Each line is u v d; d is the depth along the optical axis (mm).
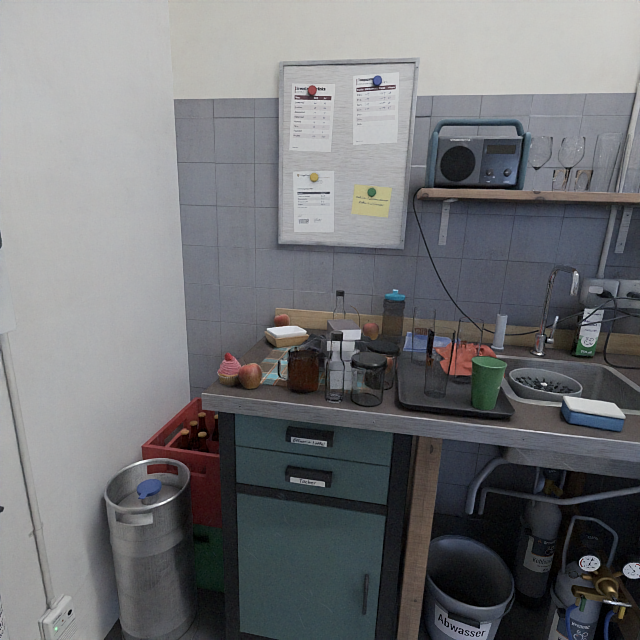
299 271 1543
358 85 1332
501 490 1174
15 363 919
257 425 1047
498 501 1637
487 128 1311
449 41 1270
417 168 1379
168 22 1397
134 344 1350
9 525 937
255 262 1565
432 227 1418
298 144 1412
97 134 1112
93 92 1086
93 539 1225
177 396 1663
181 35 1406
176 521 1172
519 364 1310
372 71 1315
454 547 1458
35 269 952
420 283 1474
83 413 1143
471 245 1410
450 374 1149
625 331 1391
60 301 1032
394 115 1335
